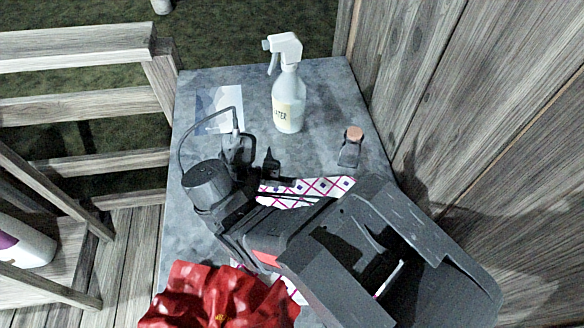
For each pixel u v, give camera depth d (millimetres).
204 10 2746
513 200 373
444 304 165
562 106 299
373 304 159
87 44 794
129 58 800
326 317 168
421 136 569
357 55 863
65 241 1251
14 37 810
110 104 974
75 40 804
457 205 486
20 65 772
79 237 1261
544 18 306
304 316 531
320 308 165
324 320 177
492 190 406
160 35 2521
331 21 2658
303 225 211
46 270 1184
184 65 2301
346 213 191
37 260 1153
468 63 422
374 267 194
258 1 2842
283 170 704
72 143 1867
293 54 609
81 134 1908
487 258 432
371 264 194
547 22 304
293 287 554
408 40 572
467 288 170
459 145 463
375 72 751
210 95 845
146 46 791
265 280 561
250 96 844
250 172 490
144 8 2759
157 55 832
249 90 858
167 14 2704
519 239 371
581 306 304
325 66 921
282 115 714
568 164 300
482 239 437
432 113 524
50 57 767
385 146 740
